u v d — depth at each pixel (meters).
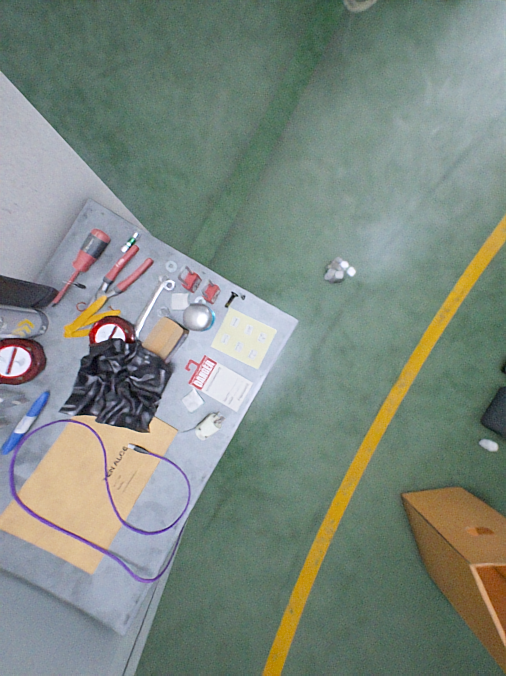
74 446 0.487
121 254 0.505
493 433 1.332
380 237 1.372
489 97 1.396
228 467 1.322
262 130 1.393
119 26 1.408
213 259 1.366
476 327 1.353
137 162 1.385
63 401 0.494
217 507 1.314
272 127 1.394
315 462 1.324
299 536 1.310
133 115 1.394
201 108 1.397
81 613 0.518
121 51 1.404
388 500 1.318
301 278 1.363
